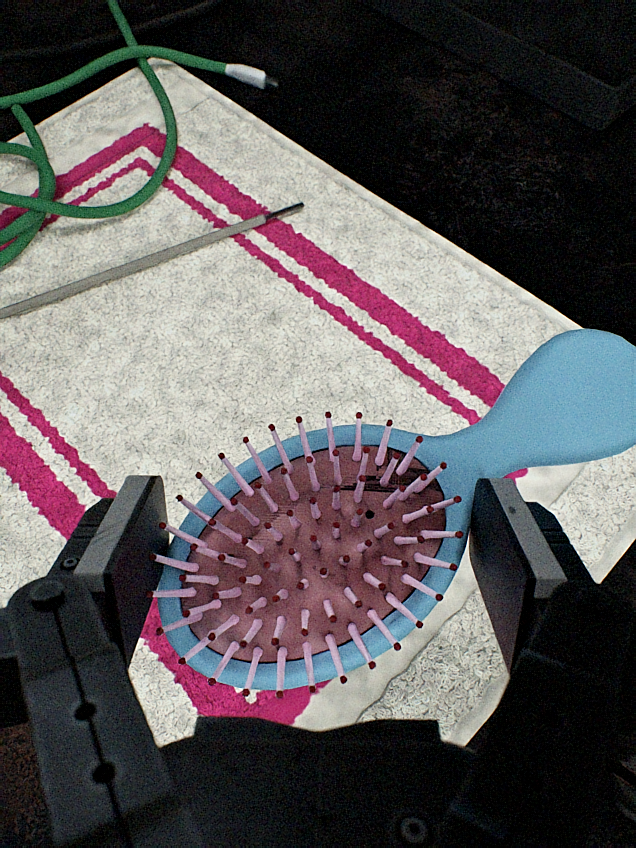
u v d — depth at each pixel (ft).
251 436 1.010
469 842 0.191
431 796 0.234
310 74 1.447
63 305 1.146
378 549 0.453
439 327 1.094
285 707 0.826
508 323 1.093
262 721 0.268
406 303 1.120
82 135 1.358
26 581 0.915
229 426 1.020
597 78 1.252
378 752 0.251
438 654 0.849
